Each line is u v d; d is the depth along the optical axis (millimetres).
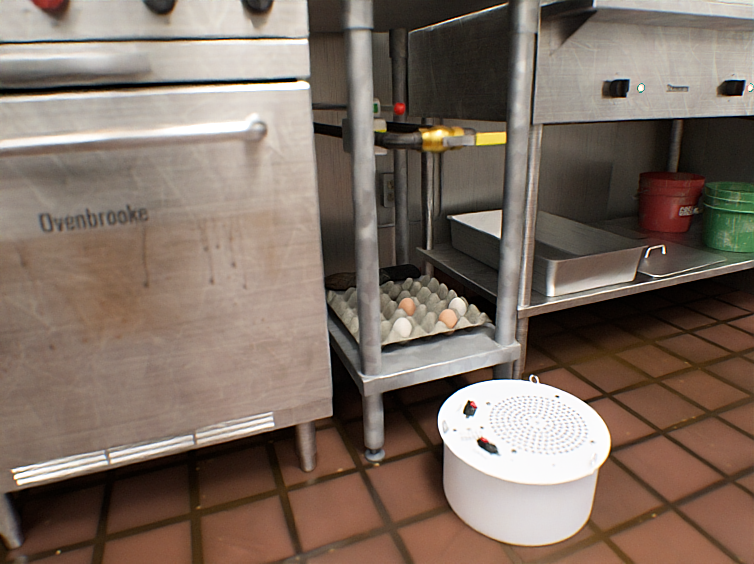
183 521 866
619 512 854
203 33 621
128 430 744
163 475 978
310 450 955
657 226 1716
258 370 791
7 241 609
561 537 798
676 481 916
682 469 945
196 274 708
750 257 1433
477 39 1104
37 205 609
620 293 1245
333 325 1147
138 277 681
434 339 1066
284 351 797
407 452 1025
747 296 1722
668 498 878
